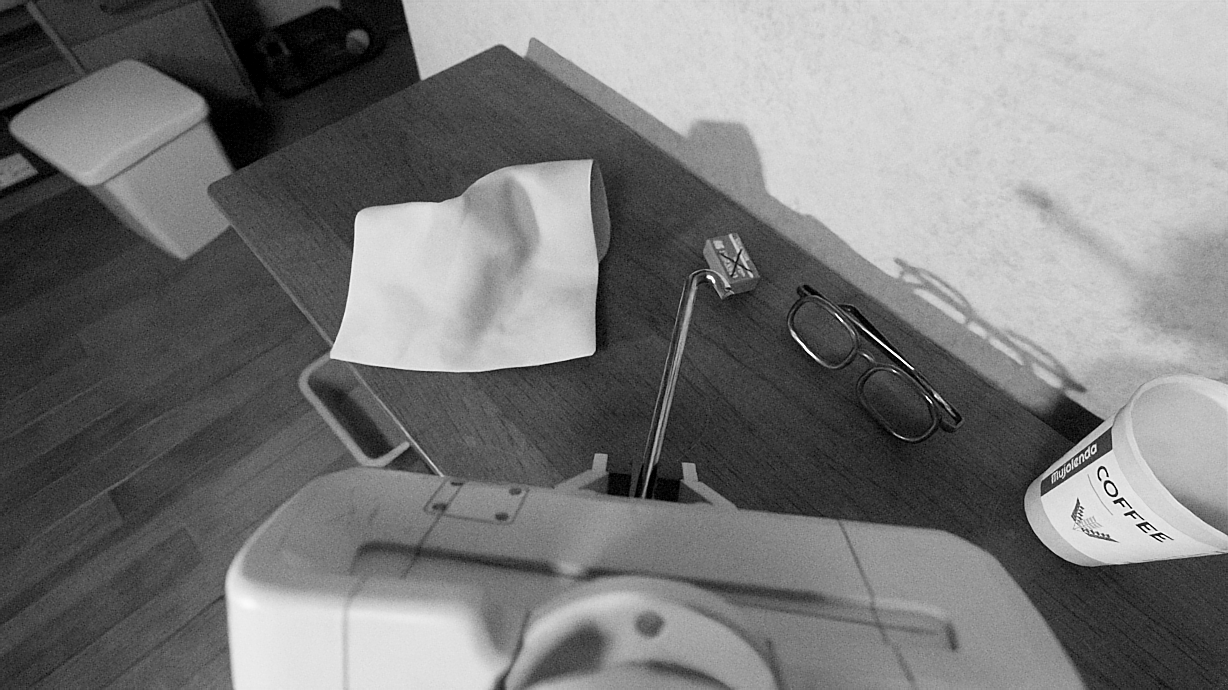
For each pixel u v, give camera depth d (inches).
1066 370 16.61
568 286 17.31
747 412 15.85
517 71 23.55
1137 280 13.97
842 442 15.48
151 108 49.50
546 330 16.41
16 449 46.42
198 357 51.49
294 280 17.65
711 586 5.83
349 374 48.90
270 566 5.02
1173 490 13.24
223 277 56.23
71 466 45.88
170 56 59.47
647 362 16.57
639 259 18.55
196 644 39.68
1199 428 12.49
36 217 59.45
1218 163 11.68
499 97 22.62
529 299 17.25
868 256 19.43
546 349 16.11
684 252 18.77
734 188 22.18
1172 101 11.66
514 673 4.97
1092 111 12.72
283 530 5.63
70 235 58.35
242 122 68.25
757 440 15.43
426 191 19.81
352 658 4.65
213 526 43.88
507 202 16.81
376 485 6.96
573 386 16.08
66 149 46.57
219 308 54.33
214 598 41.24
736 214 19.74
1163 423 12.86
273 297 55.20
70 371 50.29
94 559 42.34
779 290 18.09
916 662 4.96
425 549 5.96
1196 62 11.07
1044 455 15.47
